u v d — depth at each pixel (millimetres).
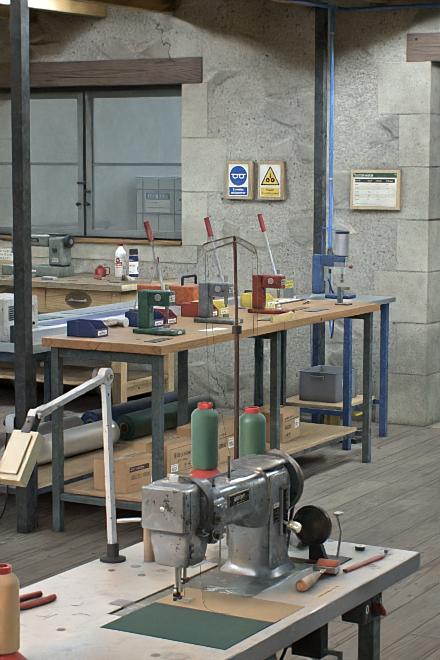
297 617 3118
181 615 3127
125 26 10889
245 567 3440
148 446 7499
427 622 5864
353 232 10175
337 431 8751
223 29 10507
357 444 9447
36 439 3224
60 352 7154
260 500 3381
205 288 7771
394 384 10131
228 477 3314
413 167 9925
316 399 9470
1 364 11354
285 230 10421
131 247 11034
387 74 9948
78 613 3143
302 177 10320
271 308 8275
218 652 2899
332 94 9873
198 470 3786
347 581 3380
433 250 10009
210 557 3580
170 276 10903
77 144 11349
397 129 9954
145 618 3107
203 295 7781
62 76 11182
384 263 10088
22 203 7050
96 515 7588
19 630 2822
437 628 5790
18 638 2817
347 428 8847
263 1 10338
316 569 3423
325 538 3502
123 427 8489
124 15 10884
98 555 6834
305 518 3527
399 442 9514
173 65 10718
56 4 10445
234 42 10475
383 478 8460
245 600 3232
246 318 7985
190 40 10642
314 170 9961
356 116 10086
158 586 3340
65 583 3362
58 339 7109
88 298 10394
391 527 7352
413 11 9824
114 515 3539
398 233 10016
